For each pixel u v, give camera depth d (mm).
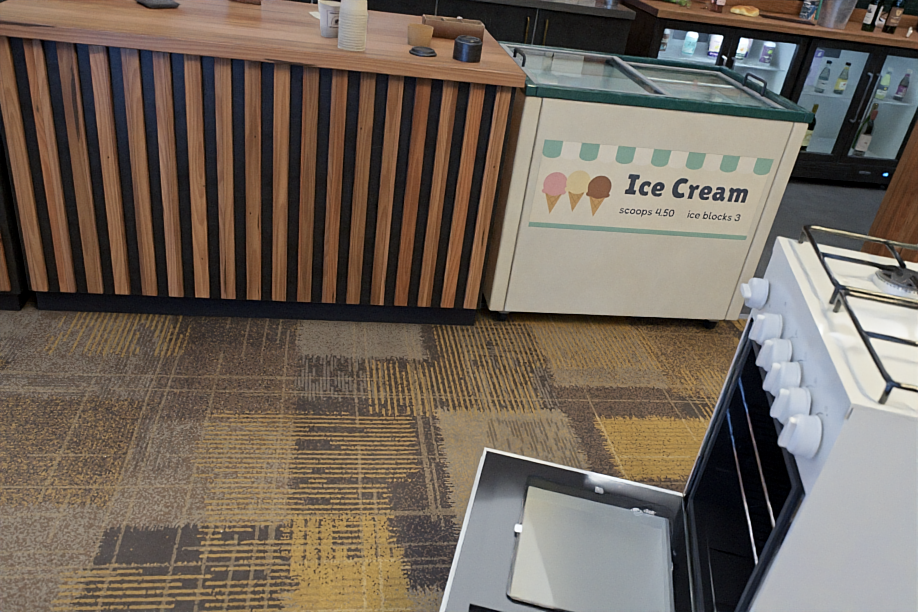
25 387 2095
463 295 2576
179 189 2245
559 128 2353
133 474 1866
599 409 2364
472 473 2031
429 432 2157
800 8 4756
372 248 2436
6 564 1595
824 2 4325
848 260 1179
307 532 1779
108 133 2116
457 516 1887
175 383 2197
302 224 2339
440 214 2390
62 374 2165
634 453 2197
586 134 2376
